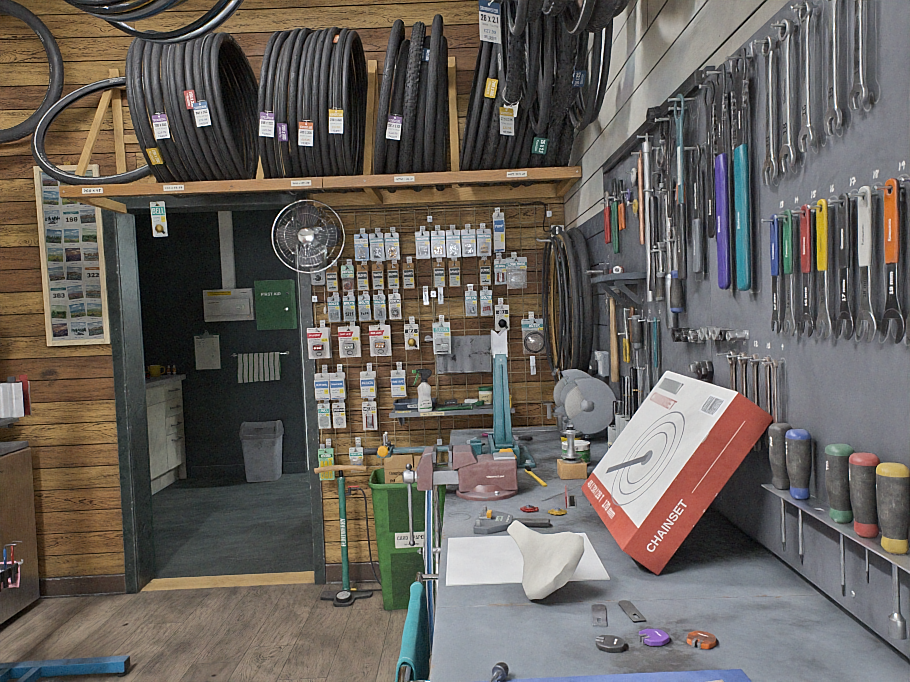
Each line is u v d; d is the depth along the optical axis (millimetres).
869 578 922
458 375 3520
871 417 899
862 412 919
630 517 1223
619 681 851
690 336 1488
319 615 3195
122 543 3563
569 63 2094
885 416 870
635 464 1361
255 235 5977
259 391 6038
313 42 2835
